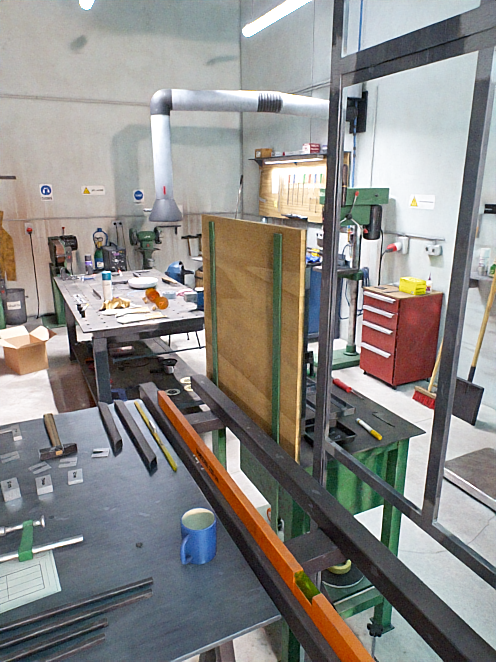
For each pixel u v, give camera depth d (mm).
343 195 1177
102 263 6454
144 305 3613
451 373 896
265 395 1613
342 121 1089
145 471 1459
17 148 5968
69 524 1234
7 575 1074
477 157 791
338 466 1678
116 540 1178
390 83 4376
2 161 5935
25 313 6250
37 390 4234
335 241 1165
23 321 6228
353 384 4332
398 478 1756
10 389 4257
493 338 3765
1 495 1350
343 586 1912
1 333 4814
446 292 4118
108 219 6650
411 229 4381
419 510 1053
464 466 2939
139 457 1533
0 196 6022
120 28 6112
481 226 3730
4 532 1185
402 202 4436
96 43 6041
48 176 6195
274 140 6322
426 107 4050
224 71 6807
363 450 1603
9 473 1451
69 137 6183
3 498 1337
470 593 2134
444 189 3996
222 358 1923
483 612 2039
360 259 4613
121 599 997
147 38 6275
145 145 6608
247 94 4011
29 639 921
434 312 4160
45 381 4425
